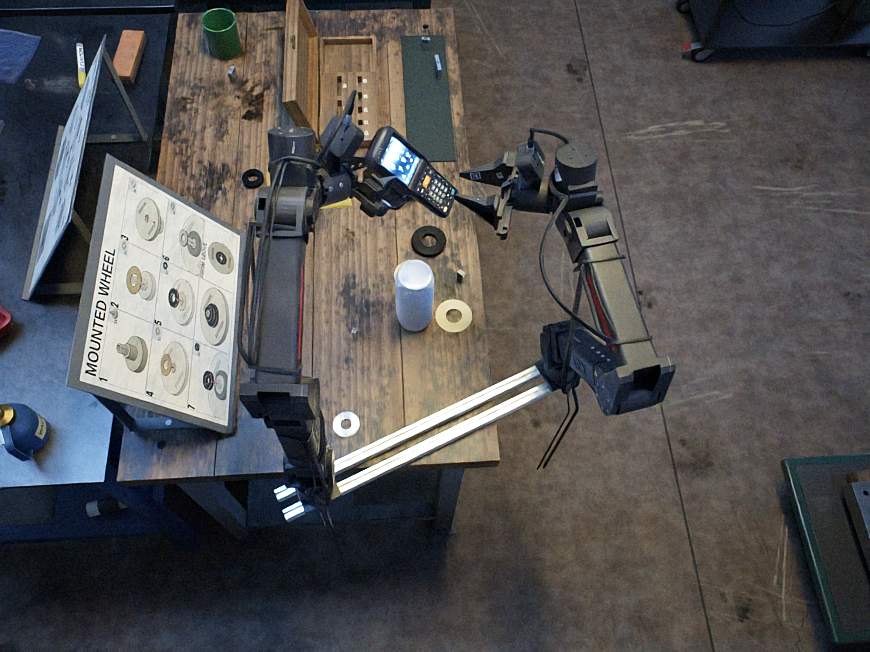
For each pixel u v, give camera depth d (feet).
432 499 7.080
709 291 8.224
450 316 4.955
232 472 4.431
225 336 4.734
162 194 4.642
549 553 6.885
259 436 4.538
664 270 8.331
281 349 3.028
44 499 6.968
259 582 6.691
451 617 6.607
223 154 5.514
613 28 10.064
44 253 4.710
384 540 6.893
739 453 7.382
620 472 7.257
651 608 6.693
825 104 9.550
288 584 6.691
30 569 6.681
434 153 5.563
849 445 7.456
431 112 5.746
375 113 5.617
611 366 3.696
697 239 8.536
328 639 6.494
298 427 3.344
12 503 6.942
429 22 6.212
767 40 9.469
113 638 6.445
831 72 9.814
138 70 5.868
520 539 6.935
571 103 9.424
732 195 8.839
